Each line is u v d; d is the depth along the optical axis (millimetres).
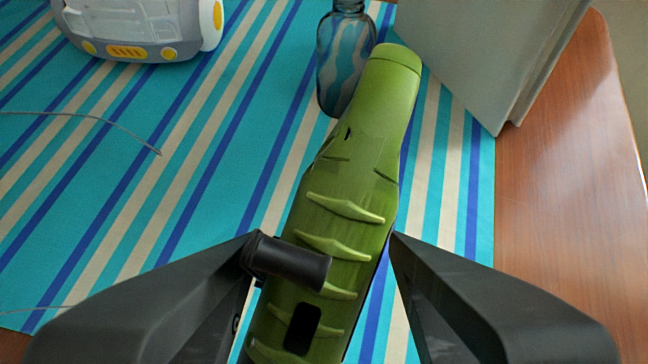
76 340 69
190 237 250
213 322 114
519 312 78
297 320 122
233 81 332
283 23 380
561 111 324
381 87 125
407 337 219
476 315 79
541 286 239
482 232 258
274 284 128
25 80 326
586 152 300
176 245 247
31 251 242
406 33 359
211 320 115
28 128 297
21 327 217
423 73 344
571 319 74
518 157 295
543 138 307
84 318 74
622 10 753
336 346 127
